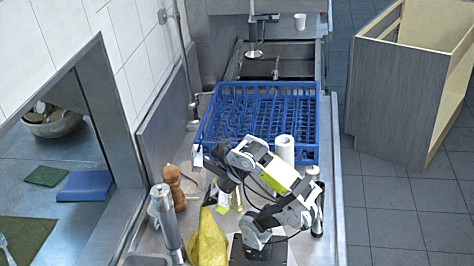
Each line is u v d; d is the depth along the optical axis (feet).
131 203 4.825
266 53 8.802
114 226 4.559
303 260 4.234
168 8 5.675
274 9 6.180
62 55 3.310
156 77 5.309
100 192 5.105
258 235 3.984
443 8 9.793
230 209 4.890
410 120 8.668
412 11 10.274
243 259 4.233
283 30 9.008
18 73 2.821
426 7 10.020
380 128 9.240
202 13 6.401
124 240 4.516
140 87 4.825
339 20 16.534
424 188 8.806
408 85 8.291
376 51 8.345
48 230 4.731
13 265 4.345
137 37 4.705
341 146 10.172
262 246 4.085
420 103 8.329
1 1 2.650
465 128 10.322
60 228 4.746
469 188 8.696
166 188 3.815
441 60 7.628
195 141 5.483
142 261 4.089
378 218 8.260
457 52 7.853
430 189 8.769
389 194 8.754
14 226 4.830
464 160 9.395
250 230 3.962
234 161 3.518
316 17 9.443
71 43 3.428
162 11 5.282
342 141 10.326
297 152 5.570
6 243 4.605
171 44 5.834
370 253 7.616
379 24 9.653
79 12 3.532
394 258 7.487
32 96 2.962
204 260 4.151
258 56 5.385
